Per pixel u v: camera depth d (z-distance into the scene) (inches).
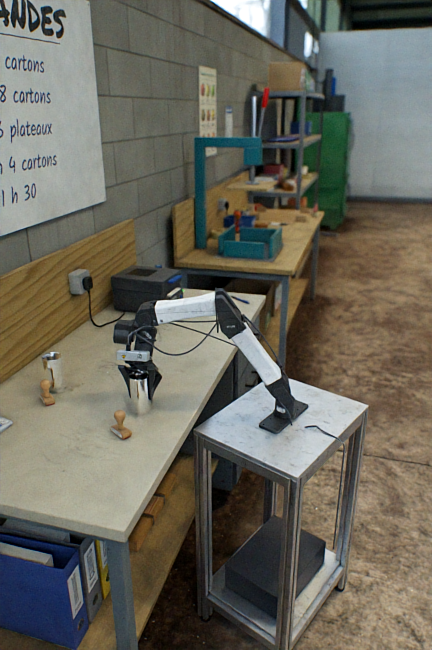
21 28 68.36
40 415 60.66
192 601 77.99
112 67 93.80
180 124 129.38
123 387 66.67
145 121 109.56
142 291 88.82
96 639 61.20
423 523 92.31
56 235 82.18
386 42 374.76
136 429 57.84
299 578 70.53
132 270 93.25
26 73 70.25
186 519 79.07
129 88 101.01
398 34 370.90
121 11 94.86
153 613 76.17
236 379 86.56
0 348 66.95
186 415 60.42
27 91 70.83
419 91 380.20
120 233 96.55
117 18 93.72
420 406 128.66
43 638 60.85
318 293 208.54
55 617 58.62
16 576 57.84
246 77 188.13
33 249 76.81
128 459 52.86
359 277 228.02
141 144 108.84
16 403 63.21
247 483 102.58
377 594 78.87
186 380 68.27
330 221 317.61
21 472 51.08
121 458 53.02
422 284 218.22
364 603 77.44
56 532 60.76
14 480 49.98
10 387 66.90
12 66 67.45
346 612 76.08
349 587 80.06
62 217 83.29
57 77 77.08
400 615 75.56
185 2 124.28
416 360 152.24
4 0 64.81
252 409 66.87
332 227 318.99
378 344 162.81
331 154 303.26
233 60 169.44
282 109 252.35
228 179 178.67
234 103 176.04
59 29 76.34
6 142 67.83
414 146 394.43
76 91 82.30
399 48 373.86
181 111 129.12
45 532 60.78
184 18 124.71
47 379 62.76
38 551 59.48
